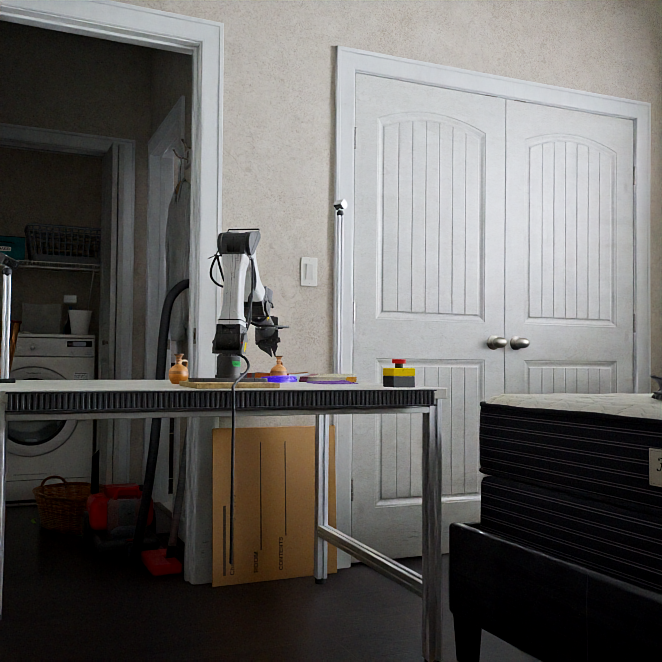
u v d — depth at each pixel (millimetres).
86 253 5444
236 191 3022
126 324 4558
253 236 2120
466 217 3458
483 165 3501
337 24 3219
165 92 4270
